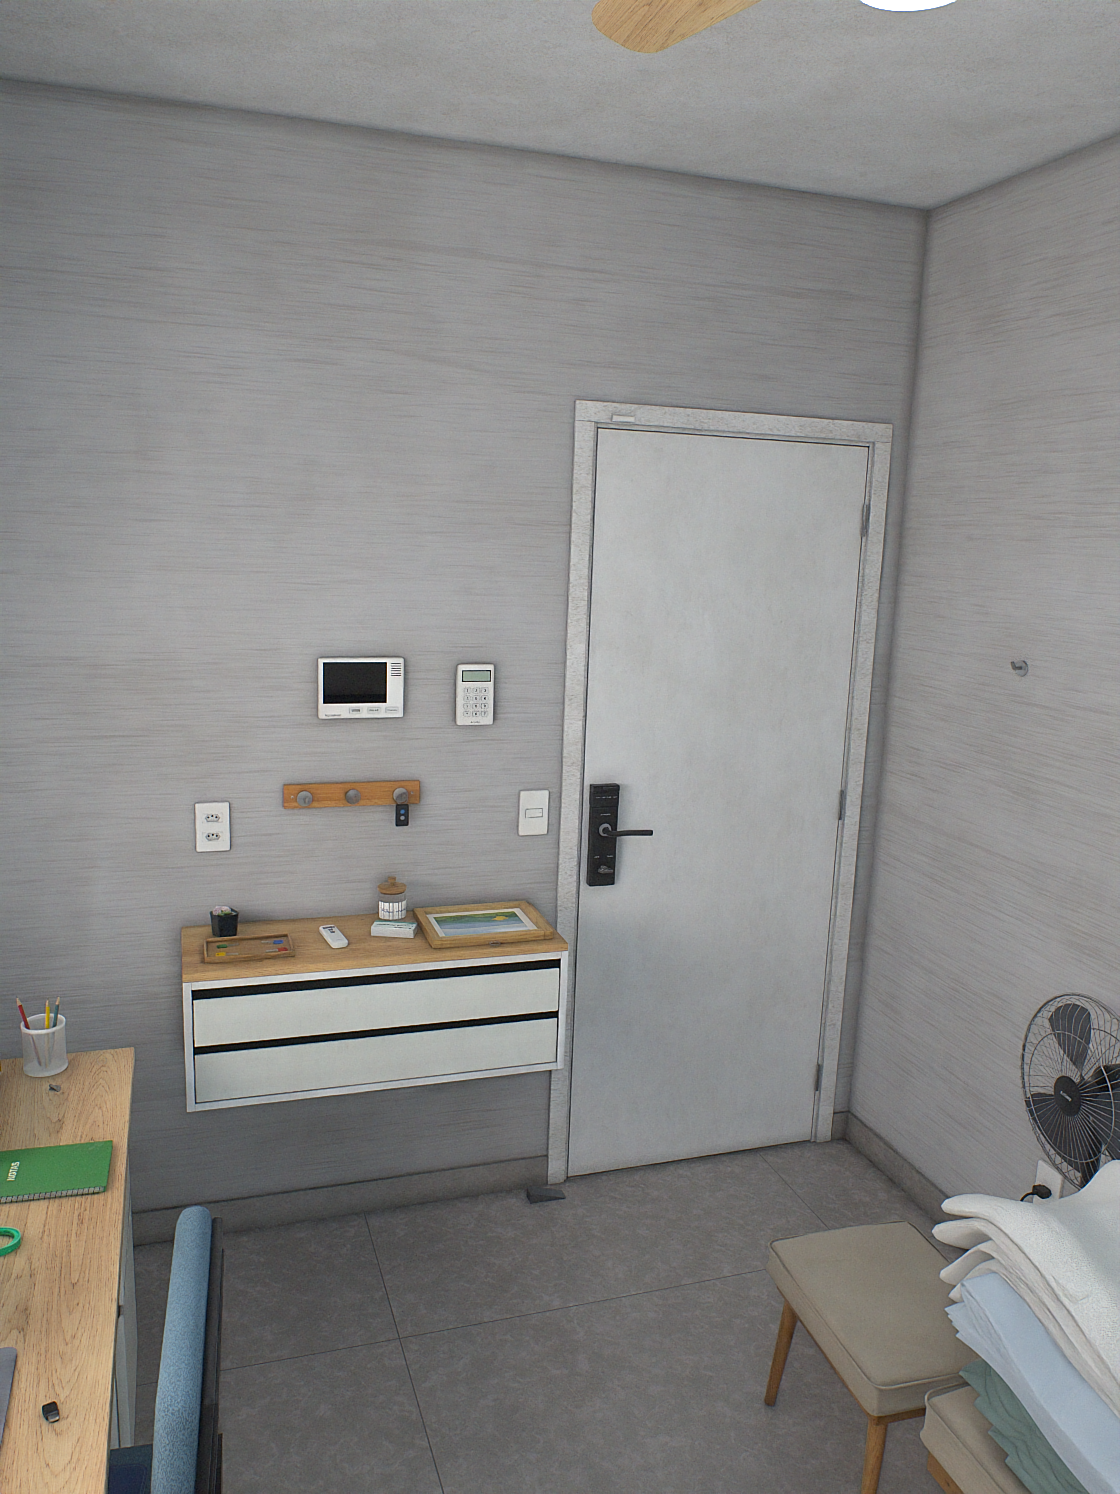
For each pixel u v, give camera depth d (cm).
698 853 322.7
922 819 318.1
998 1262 182.4
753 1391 248.7
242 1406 238.9
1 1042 272.3
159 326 254.0
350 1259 289.2
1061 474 264.4
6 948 268.6
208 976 252.6
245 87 237.3
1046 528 269.5
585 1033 322.1
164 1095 287.3
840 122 245.5
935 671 311.0
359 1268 285.8
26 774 262.9
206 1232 156.3
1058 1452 159.4
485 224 272.1
